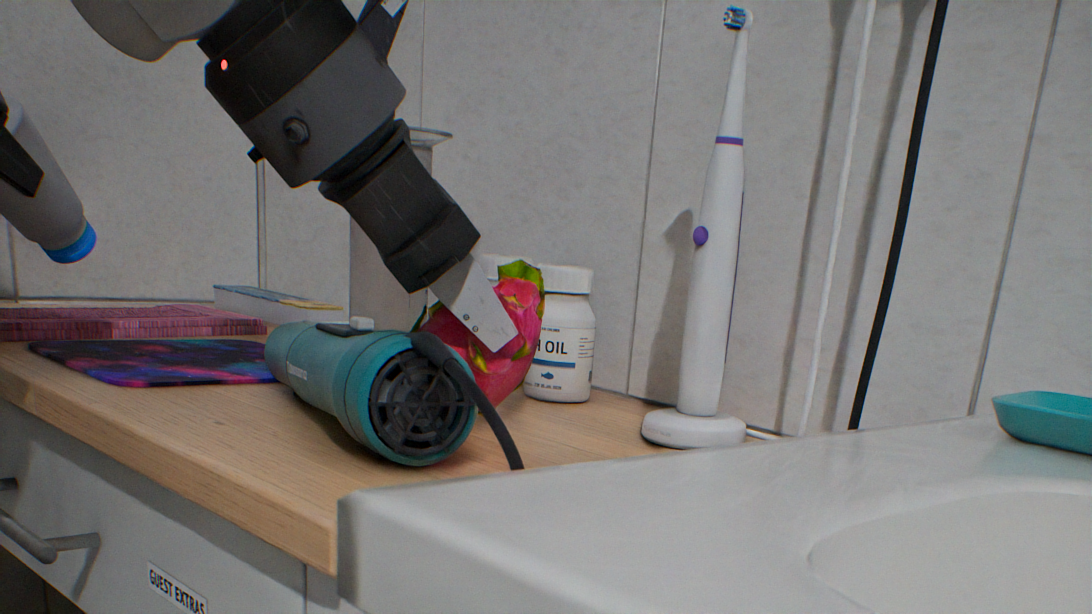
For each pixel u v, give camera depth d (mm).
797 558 317
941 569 426
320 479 537
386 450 557
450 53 947
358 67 572
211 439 595
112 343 852
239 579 573
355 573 339
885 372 705
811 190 719
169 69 1118
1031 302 629
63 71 1051
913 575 410
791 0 703
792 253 738
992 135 628
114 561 698
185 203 1171
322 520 477
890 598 401
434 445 578
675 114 786
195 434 602
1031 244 623
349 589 343
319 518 479
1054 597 468
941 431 555
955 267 659
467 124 949
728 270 670
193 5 542
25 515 812
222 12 544
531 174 904
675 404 839
